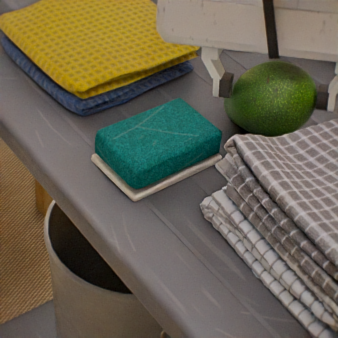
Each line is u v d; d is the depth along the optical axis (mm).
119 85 691
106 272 1323
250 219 550
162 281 549
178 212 604
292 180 534
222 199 575
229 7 598
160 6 610
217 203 576
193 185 629
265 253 542
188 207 609
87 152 649
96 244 594
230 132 687
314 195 528
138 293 561
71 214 615
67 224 1182
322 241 489
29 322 1357
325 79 765
